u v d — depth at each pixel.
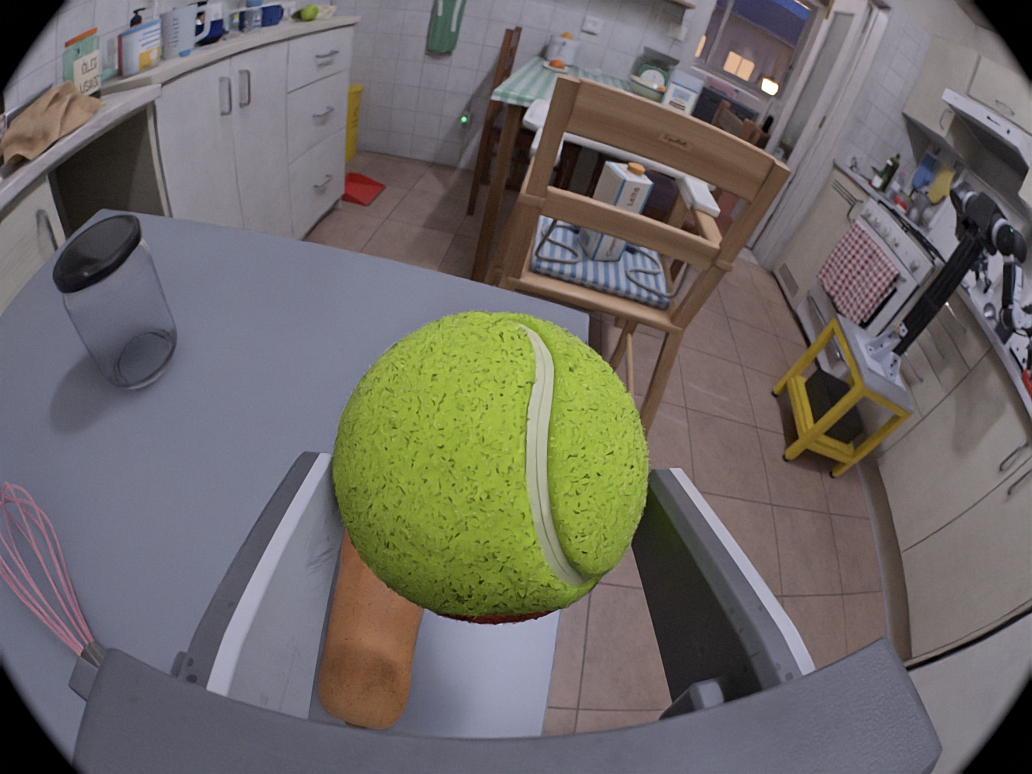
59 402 0.222
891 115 1.417
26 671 0.075
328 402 0.307
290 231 1.365
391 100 1.977
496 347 0.070
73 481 0.194
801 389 1.460
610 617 0.940
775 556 1.133
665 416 1.403
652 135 0.508
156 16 0.594
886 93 1.334
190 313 0.324
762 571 1.092
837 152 1.726
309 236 1.599
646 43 1.590
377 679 0.163
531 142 1.640
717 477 1.287
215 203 0.885
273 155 1.071
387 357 0.078
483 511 0.059
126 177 0.592
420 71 1.841
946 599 0.738
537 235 0.837
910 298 1.256
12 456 0.169
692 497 0.082
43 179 0.287
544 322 0.083
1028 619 0.326
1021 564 0.465
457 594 0.064
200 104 0.656
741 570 0.061
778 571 1.099
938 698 0.527
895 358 1.094
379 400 0.069
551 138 0.538
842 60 1.442
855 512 1.316
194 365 0.293
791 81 2.869
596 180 1.415
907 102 1.290
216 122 0.746
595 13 1.513
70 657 0.114
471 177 2.214
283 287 0.371
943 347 1.043
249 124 0.883
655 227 0.632
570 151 1.655
